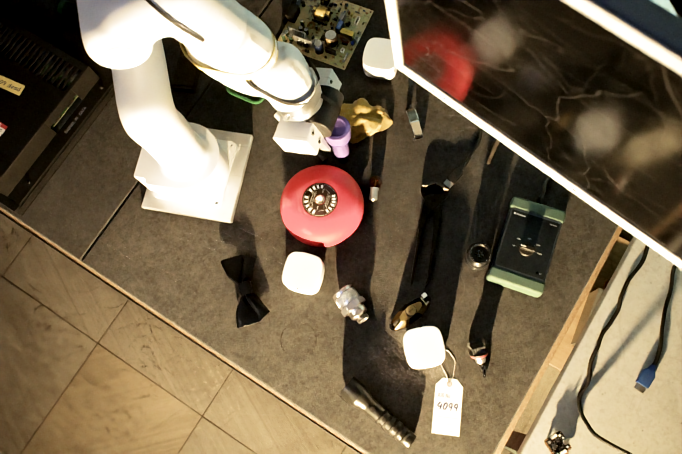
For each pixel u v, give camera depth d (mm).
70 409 1855
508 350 1038
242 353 1066
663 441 967
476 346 1012
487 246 1032
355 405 1003
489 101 598
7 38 1243
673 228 554
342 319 1070
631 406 983
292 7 1211
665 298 1023
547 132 566
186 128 968
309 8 1231
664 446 965
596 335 1015
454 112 1155
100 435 1830
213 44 729
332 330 1066
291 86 870
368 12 1220
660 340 1001
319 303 1080
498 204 1104
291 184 1087
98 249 1133
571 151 565
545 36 431
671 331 1009
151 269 1116
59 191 1168
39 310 1941
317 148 967
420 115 1159
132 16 670
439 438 1009
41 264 1980
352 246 1102
